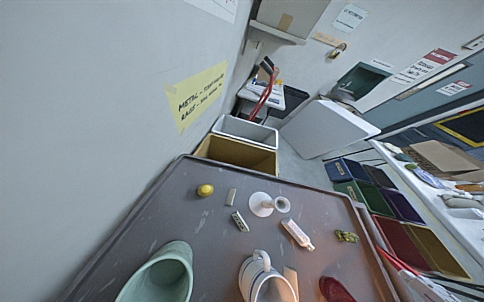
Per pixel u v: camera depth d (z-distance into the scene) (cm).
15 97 8.3
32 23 7.7
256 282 20.5
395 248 103.6
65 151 12.3
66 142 12.0
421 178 100.2
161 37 16.5
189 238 27.6
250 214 34.6
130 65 14.4
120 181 22.0
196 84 32.5
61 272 18.9
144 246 24.9
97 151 15.4
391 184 150.1
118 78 13.8
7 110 8.2
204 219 30.9
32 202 11.7
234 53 53.5
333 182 161.6
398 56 148.4
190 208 31.8
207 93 44.0
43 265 15.6
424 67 152.6
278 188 43.2
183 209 31.2
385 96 192.1
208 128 75.4
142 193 32.2
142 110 19.3
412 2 113.8
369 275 31.8
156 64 17.8
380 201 125.5
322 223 38.4
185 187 35.1
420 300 94.9
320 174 165.9
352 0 119.3
